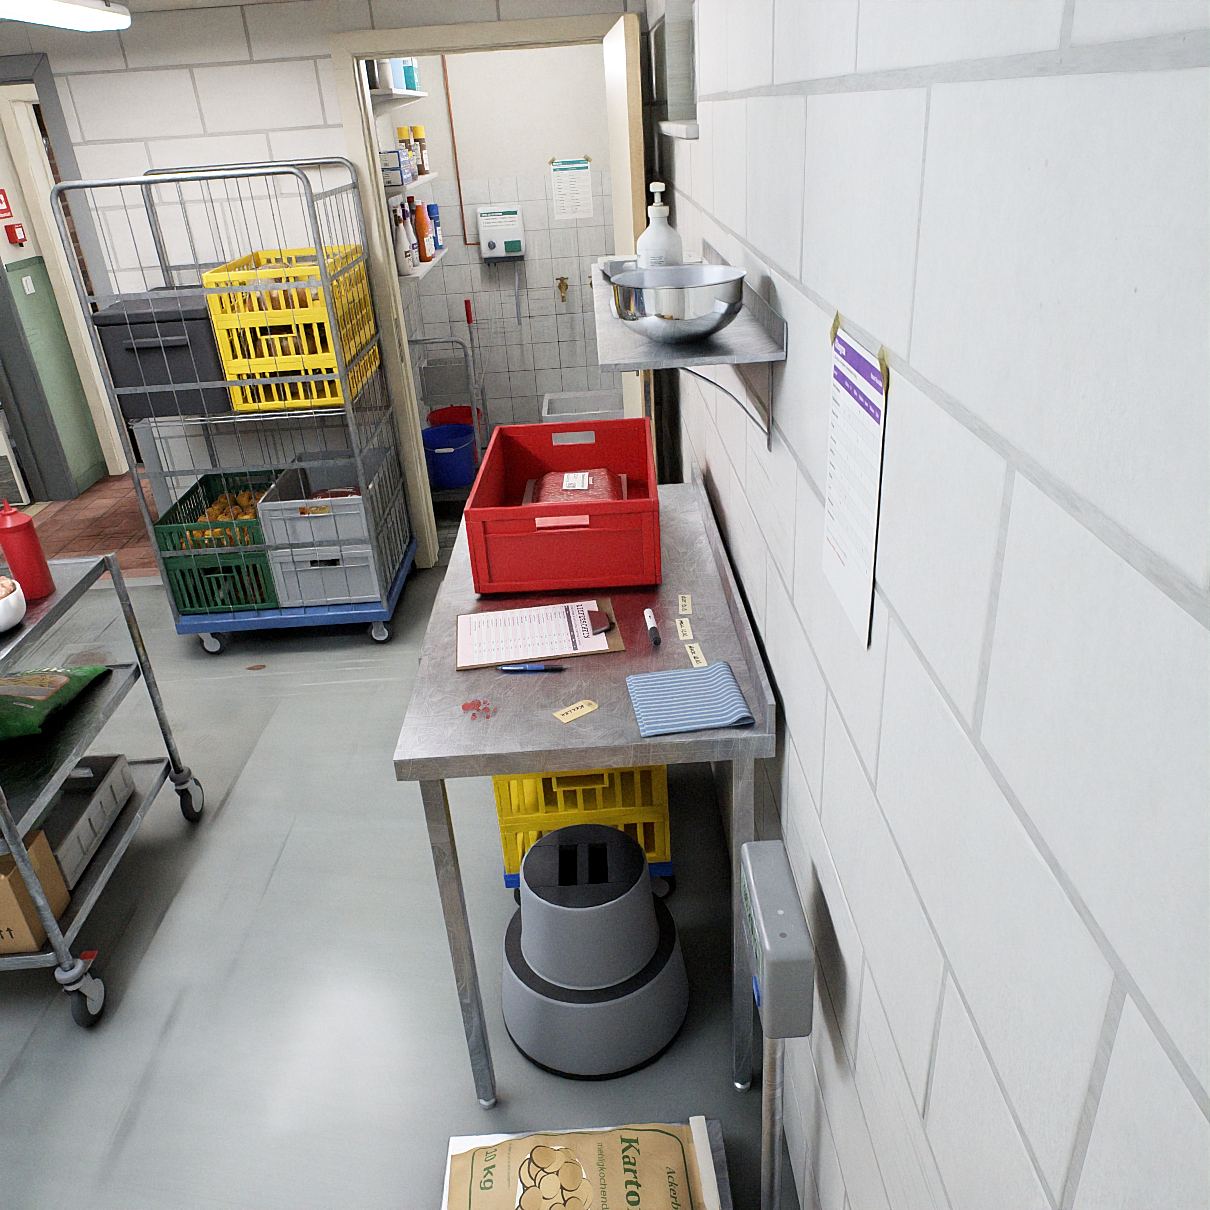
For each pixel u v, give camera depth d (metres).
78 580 2.368
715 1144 1.806
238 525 3.576
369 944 2.409
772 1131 1.504
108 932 2.501
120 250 3.797
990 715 0.704
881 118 0.863
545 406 5.531
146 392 3.370
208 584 3.686
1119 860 0.532
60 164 3.641
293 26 3.476
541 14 3.479
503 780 2.239
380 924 2.467
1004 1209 0.739
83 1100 2.065
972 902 0.764
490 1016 2.193
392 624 3.942
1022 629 0.639
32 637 2.147
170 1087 2.080
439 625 1.990
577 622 1.955
